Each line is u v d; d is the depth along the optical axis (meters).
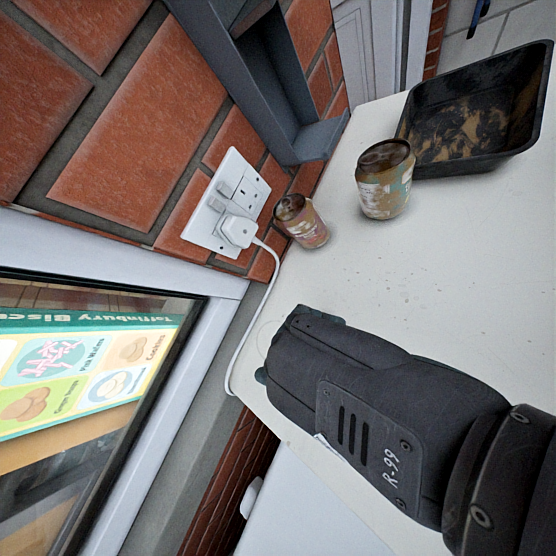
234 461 0.478
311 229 0.267
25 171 0.116
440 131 0.290
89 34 0.119
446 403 0.059
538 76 0.213
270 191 0.278
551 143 0.217
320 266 0.319
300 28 0.243
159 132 0.161
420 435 0.057
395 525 0.178
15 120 0.108
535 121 0.197
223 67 0.172
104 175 0.143
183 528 0.351
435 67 0.965
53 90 0.115
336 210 0.342
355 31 0.871
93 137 0.133
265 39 0.201
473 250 0.220
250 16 0.135
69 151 0.129
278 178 0.294
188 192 0.195
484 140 0.253
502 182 0.228
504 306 0.191
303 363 0.092
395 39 0.869
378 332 0.241
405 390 0.066
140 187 0.162
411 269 0.246
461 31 0.859
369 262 0.278
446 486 0.053
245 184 0.238
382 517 0.184
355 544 0.219
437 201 0.259
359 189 0.239
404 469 0.058
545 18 0.757
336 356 0.087
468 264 0.218
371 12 0.794
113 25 0.125
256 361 0.319
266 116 0.208
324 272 0.311
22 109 0.109
